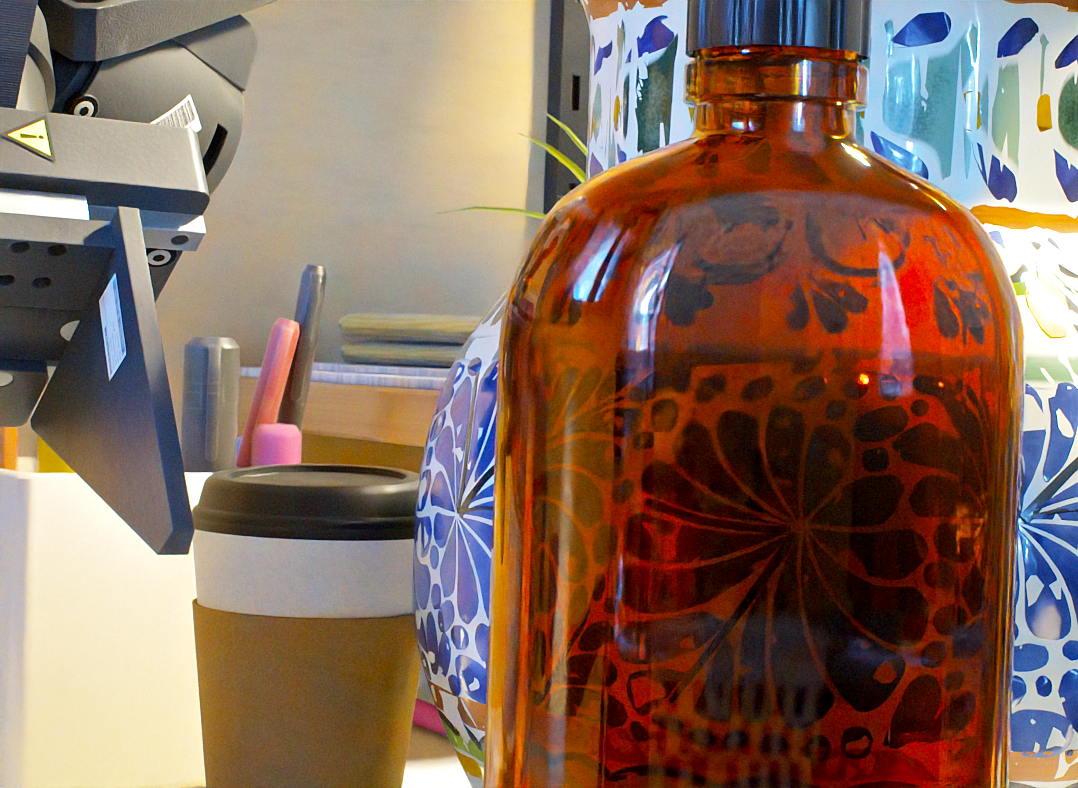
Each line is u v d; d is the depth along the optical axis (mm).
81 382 492
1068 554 432
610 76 507
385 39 988
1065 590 432
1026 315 447
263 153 959
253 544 558
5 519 673
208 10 584
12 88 495
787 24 373
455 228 1009
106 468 474
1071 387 440
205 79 594
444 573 487
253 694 562
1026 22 470
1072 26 476
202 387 712
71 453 496
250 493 562
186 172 493
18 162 473
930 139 465
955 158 465
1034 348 442
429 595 499
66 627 674
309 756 562
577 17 1026
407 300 998
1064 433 436
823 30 374
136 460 457
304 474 606
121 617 684
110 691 683
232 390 717
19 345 505
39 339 504
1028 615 430
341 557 558
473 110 1012
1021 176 471
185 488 443
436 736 811
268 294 962
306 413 860
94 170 481
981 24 465
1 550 675
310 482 589
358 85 981
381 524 562
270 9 958
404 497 571
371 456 991
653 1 487
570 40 1024
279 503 559
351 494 561
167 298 938
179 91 583
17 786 668
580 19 1027
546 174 1032
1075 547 433
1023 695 430
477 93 1013
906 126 464
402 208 995
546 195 1031
